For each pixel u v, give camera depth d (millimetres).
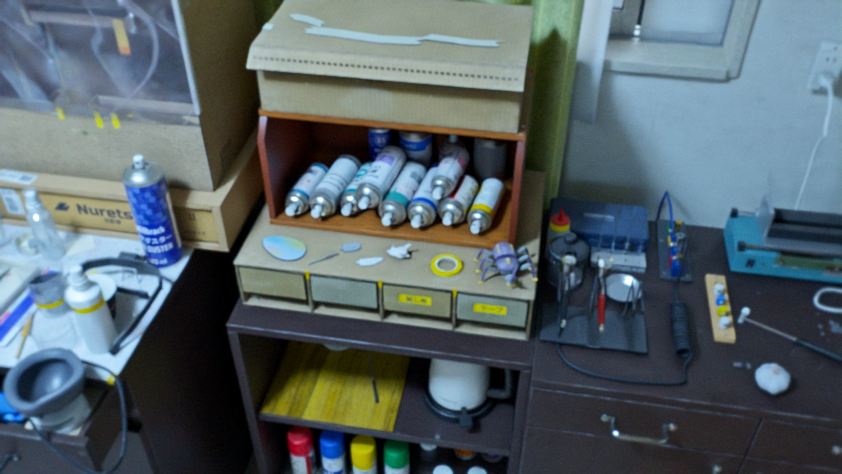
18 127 1376
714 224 1813
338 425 1587
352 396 1639
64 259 1416
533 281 1365
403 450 1693
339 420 1592
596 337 1392
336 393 1645
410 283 1361
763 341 1399
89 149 1380
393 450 1693
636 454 1409
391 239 1453
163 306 1339
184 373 1466
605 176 1782
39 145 1394
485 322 1428
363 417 1598
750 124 1640
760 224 1526
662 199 1772
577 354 1375
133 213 1325
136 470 1388
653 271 1541
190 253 1429
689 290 1500
